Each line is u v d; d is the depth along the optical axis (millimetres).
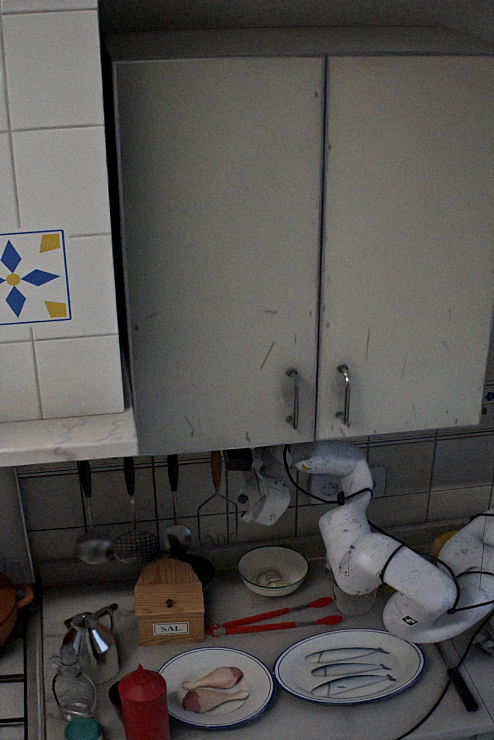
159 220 1459
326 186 1476
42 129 1157
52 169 1183
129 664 1936
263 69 1372
